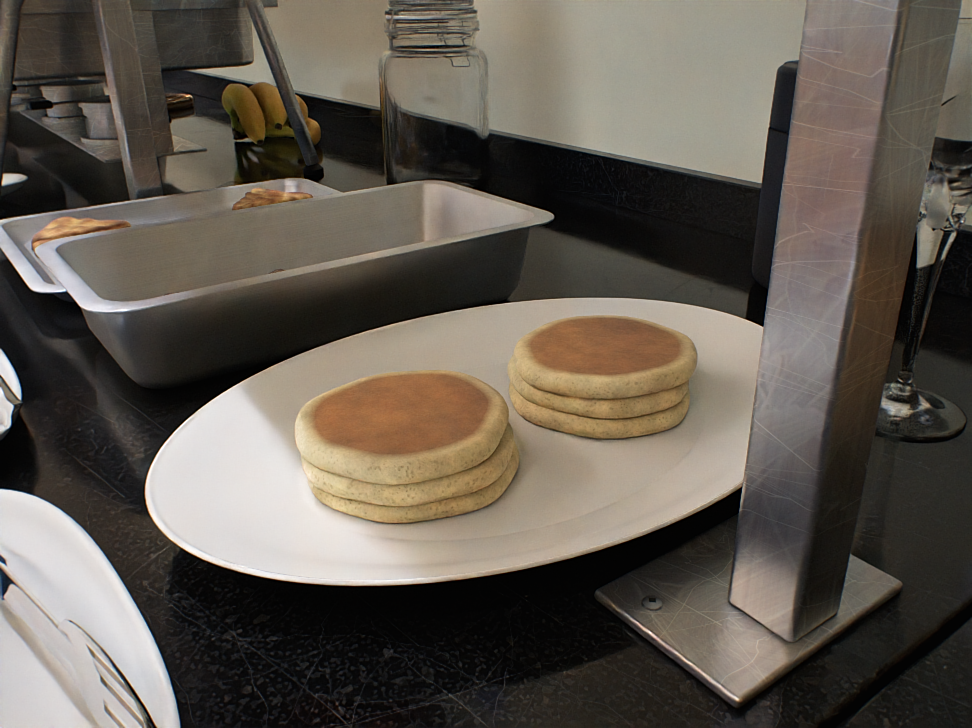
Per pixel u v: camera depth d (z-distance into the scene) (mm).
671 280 674
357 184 1017
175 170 1111
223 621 318
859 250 237
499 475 369
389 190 698
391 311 563
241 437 412
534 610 321
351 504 362
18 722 267
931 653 298
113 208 850
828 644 303
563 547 320
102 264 581
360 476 350
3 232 761
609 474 396
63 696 277
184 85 1947
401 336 514
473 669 294
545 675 291
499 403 392
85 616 307
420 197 714
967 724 269
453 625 314
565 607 323
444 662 297
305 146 1058
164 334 474
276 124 1177
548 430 436
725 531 357
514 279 619
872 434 278
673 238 784
